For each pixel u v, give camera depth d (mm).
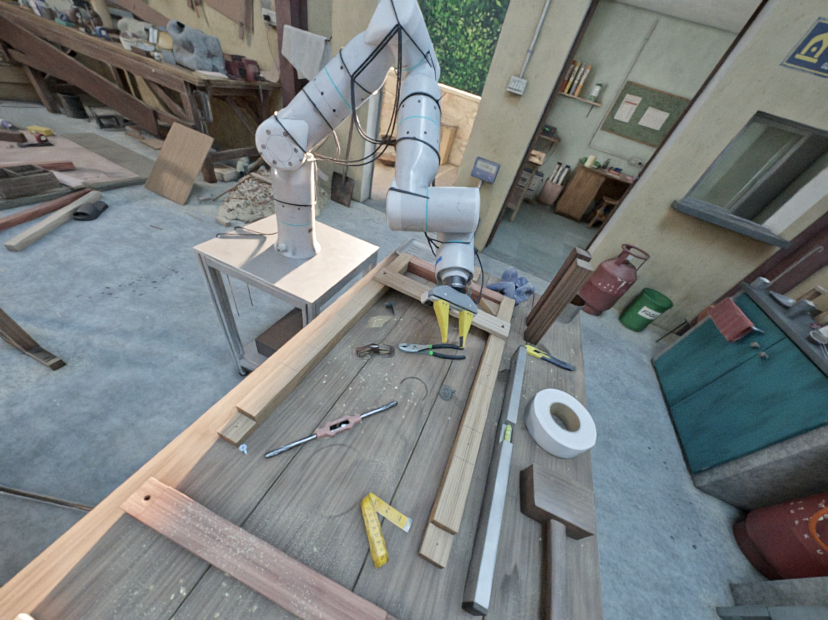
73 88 3083
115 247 1828
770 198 2530
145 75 2299
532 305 1105
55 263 1628
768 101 1735
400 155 635
